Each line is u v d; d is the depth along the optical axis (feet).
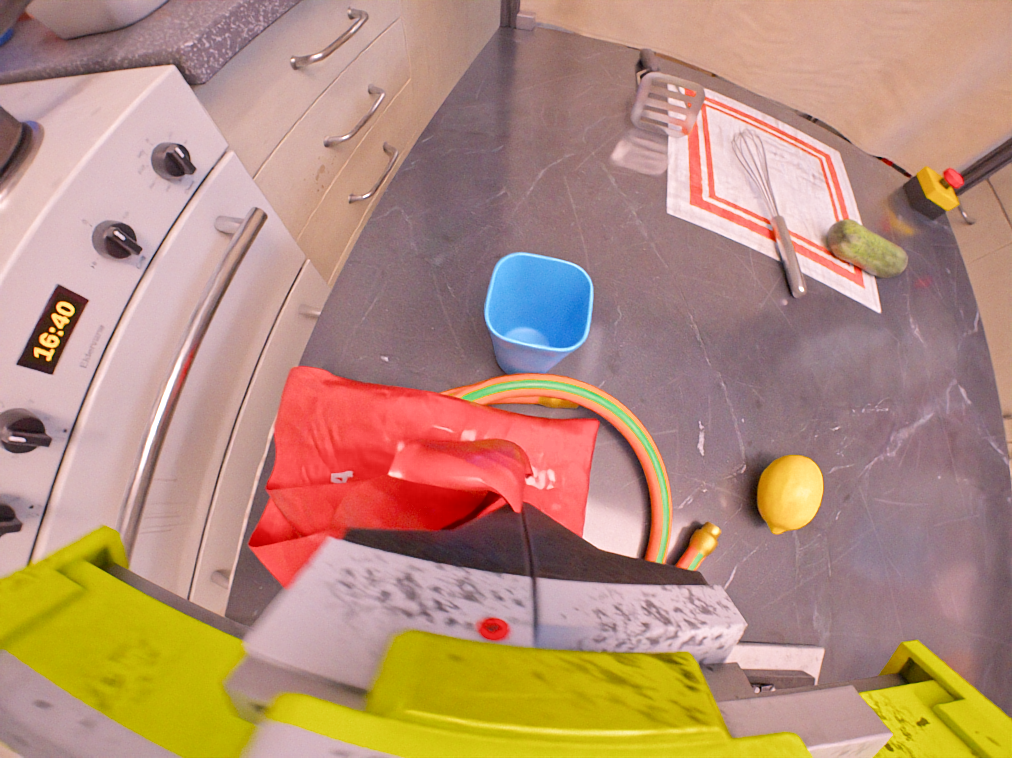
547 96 1.396
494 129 1.308
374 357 1.025
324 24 1.160
